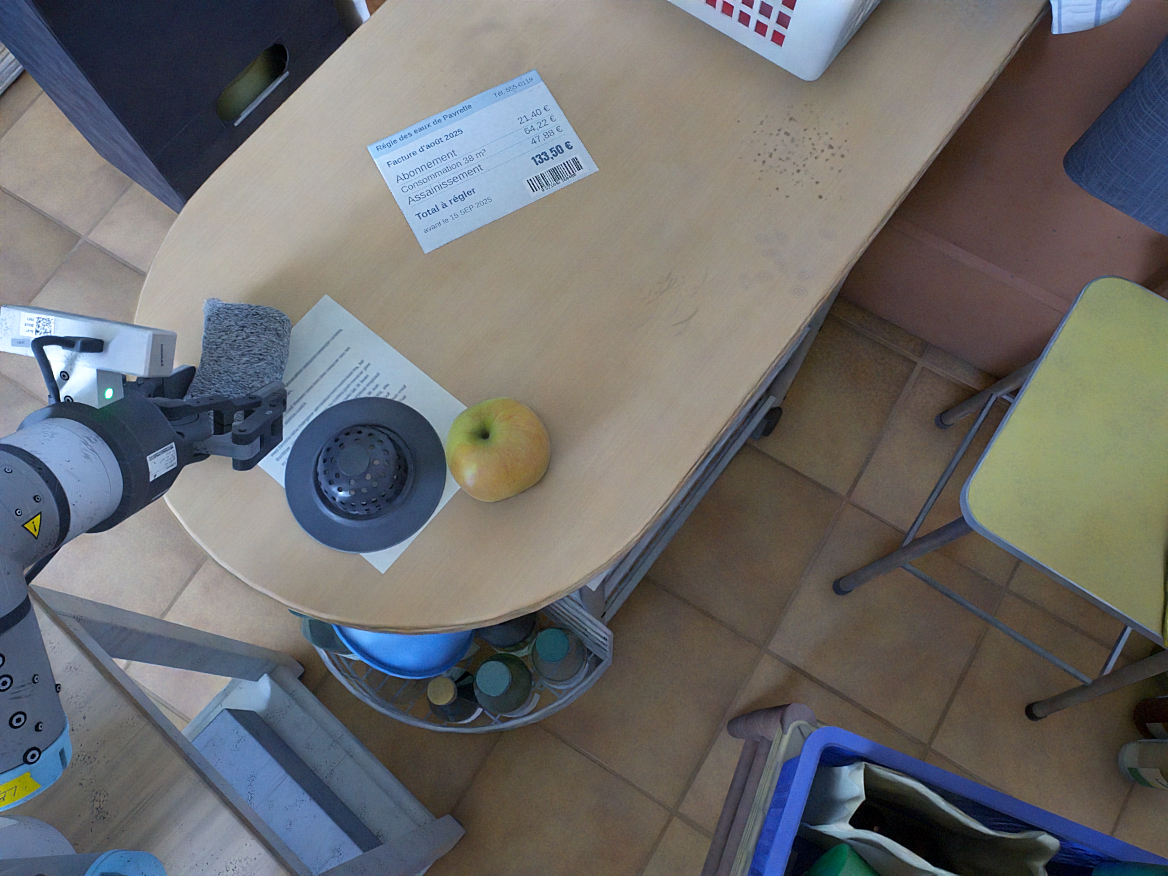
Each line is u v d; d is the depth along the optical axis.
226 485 0.670
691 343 0.695
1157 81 0.824
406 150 0.749
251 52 1.396
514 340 0.699
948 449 1.464
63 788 0.690
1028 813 0.696
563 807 1.322
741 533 1.432
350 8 1.553
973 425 1.263
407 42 0.781
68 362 0.508
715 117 0.752
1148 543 0.913
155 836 0.678
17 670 0.449
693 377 0.687
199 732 1.219
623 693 1.366
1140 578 0.903
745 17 0.746
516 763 1.340
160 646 0.939
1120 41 0.897
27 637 0.455
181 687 1.383
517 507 0.661
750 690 1.363
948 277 1.338
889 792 0.745
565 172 0.740
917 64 0.763
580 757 1.341
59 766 0.476
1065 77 0.963
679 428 0.675
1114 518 0.921
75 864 0.516
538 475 0.625
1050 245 1.182
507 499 0.663
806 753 0.712
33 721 0.459
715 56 0.770
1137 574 0.905
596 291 0.709
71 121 1.544
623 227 0.725
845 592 1.380
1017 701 1.350
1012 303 1.309
